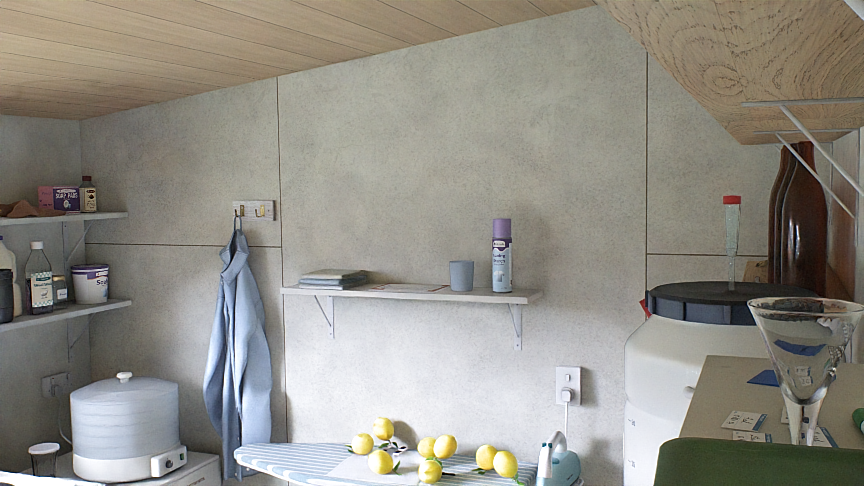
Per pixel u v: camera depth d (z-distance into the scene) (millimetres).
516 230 2552
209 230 2959
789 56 564
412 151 2656
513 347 2583
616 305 2458
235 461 2909
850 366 1030
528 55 2498
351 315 2779
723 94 826
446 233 2635
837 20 433
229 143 2901
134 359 3124
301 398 2873
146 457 2653
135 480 2651
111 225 3116
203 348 3006
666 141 2372
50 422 3028
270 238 2870
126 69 2409
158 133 3007
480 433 2644
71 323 3108
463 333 2639
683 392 1203
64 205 2904
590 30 2426
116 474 2620
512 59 2516
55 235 3037
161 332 3069
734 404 867
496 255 2458
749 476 458
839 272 1877
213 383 2889
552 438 2373
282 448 2721
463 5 2207
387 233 2709
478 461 2420
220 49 2324
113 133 3080
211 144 2928
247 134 2872
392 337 2730
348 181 2746
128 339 3127
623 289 2448
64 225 3070
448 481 2403
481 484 2376
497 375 2609
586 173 2461
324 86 2752
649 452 1279
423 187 2651
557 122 2481
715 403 872
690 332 1251
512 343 2583
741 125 1357
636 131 2400
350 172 2741
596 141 2444
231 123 2892
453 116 2597
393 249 2705
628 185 2420
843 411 836
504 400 2607
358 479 2428
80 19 1864
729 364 1050
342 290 2581
